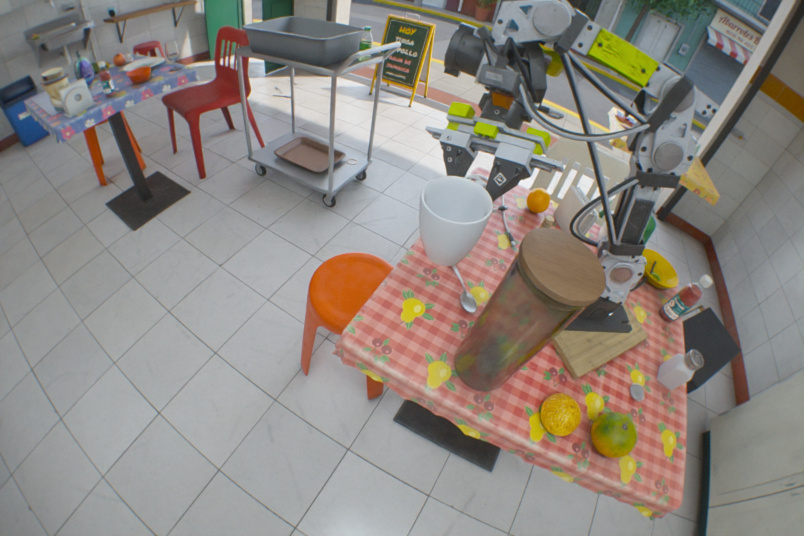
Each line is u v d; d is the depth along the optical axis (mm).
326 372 1233
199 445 954
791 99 1383
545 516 975
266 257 1543
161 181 1768
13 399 810
